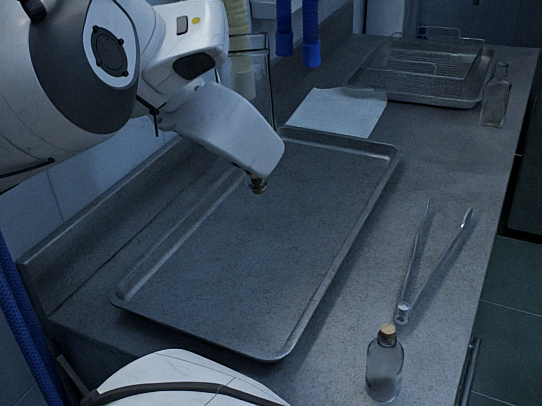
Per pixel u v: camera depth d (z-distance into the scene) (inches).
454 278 29.78
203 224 35.36
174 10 17.56
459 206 35.25
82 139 13.31
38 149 13.38
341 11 61.01
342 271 30.90
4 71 12.24
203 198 36.07
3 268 25.33
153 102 17.56
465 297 28.55
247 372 25.57
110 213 32.47
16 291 26.27
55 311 29.88
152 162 35.19
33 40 12.10
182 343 27.33
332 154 41.73
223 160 42.49
